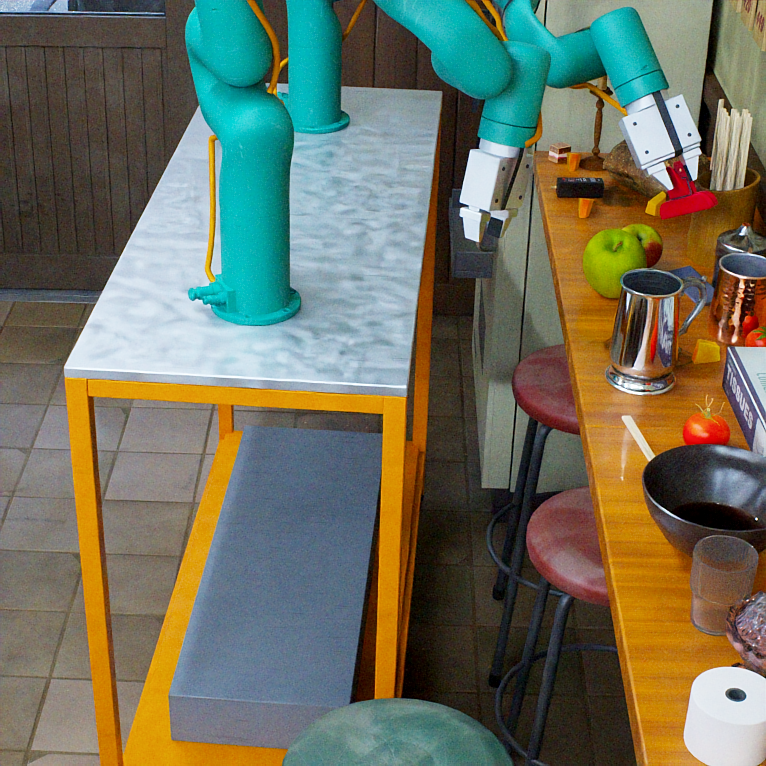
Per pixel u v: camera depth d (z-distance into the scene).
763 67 2.499
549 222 2.518
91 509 2.157
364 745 1.925
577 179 2.604
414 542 3.101
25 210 4.206
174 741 2.570
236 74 1.994
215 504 3.172
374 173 2.644
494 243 3.168
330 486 3.056
